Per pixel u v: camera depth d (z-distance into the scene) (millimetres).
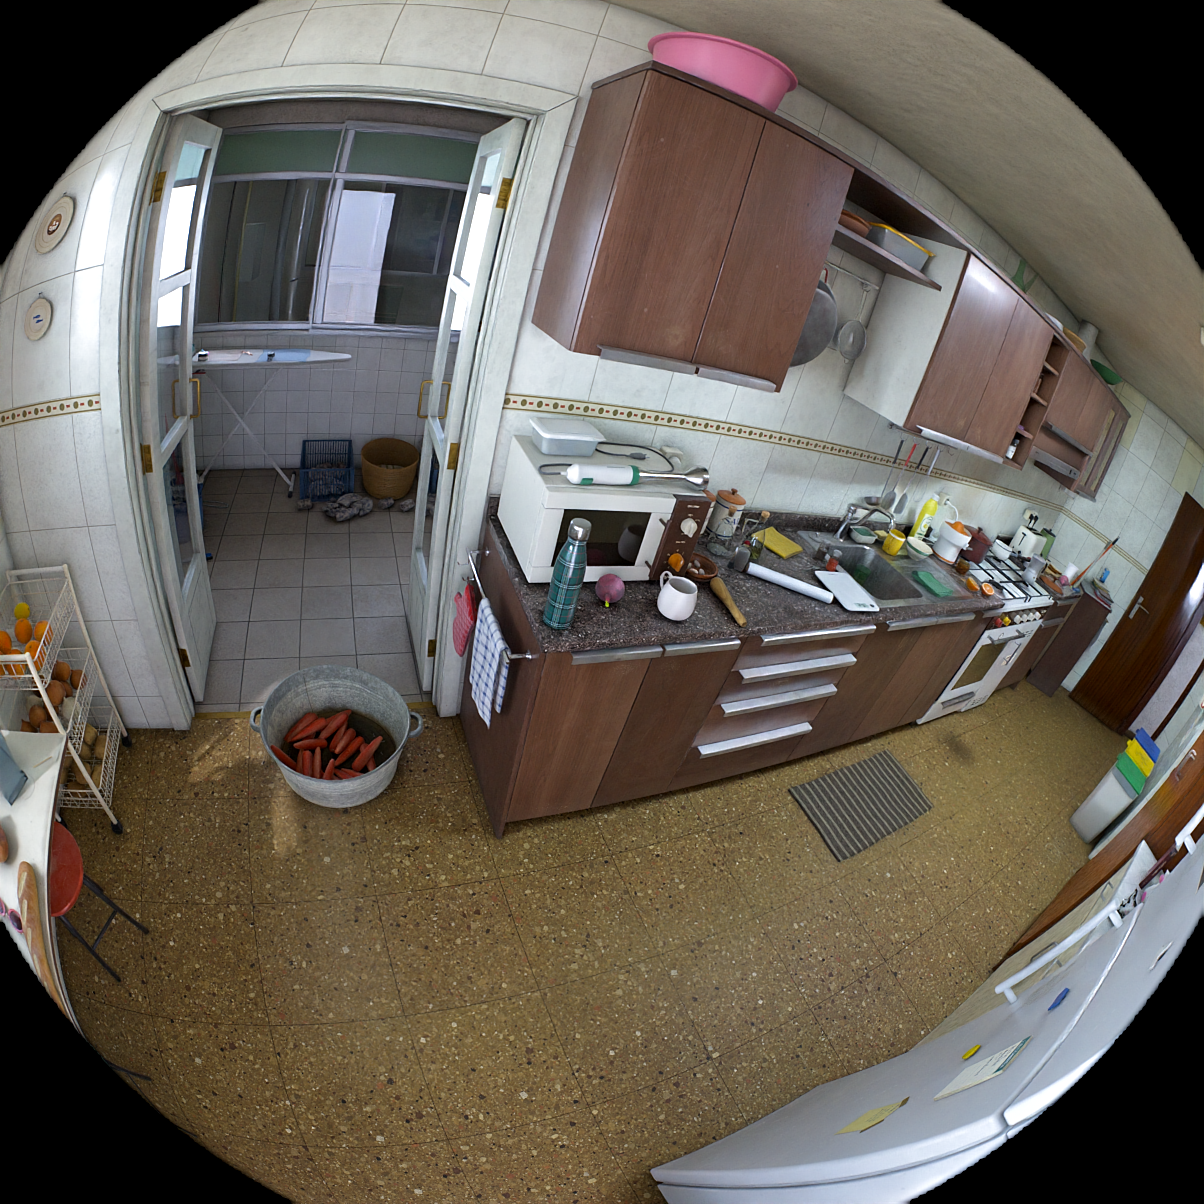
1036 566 2619
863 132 1277
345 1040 1089
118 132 543
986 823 2298
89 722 1508
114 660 1438
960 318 1472
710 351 1275
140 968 966
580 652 1343
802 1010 1444
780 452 1997
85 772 1104
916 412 1657
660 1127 1067
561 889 1691
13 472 939
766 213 1086
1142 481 2840
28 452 945
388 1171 775
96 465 1096
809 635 1659
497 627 1425
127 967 941
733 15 787
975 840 2193
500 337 1384
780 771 2354
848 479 2223
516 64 931
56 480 1044
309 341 3012
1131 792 2006
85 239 723
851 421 2031
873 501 2260
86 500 1129
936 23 419
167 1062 751
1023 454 2120
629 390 1634
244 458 3266
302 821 1614
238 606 2309
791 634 1636
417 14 743
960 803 2390
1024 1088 284
